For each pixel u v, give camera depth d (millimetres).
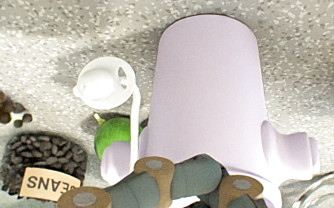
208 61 232
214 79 225
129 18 259
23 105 346
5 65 301
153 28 266
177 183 141
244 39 251
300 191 495
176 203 251
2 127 378
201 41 241
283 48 280
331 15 253
